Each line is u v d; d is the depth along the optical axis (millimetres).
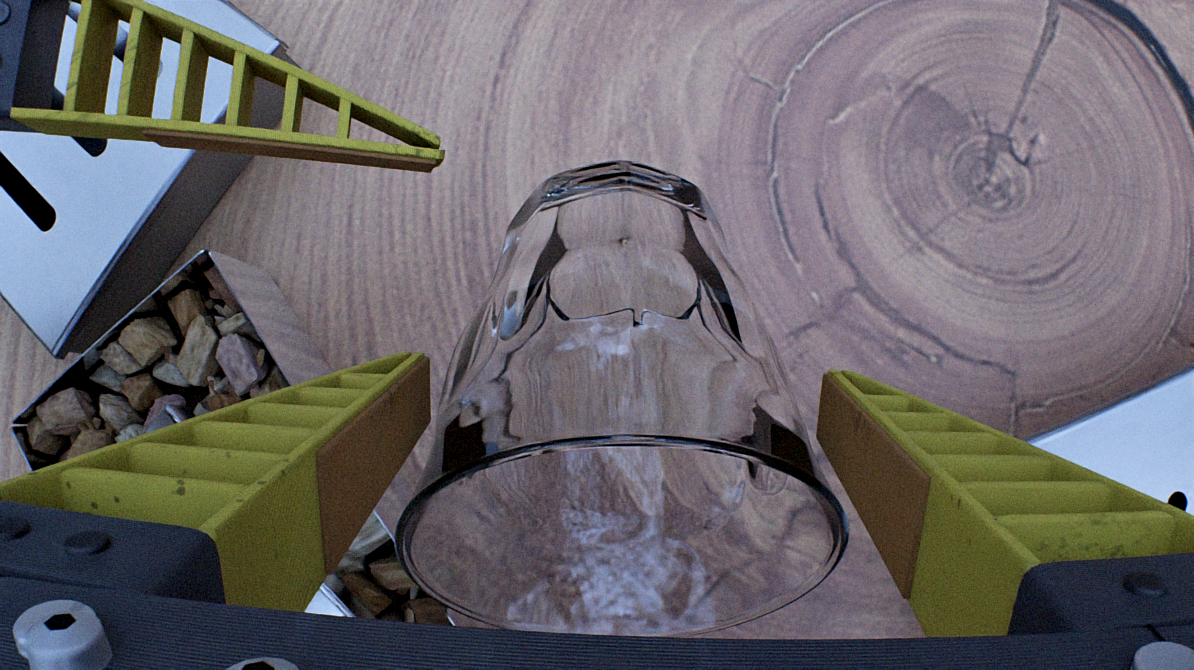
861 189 266
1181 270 255
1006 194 263
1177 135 260
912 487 98
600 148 273
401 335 272
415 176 277
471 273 272
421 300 272
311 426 112
